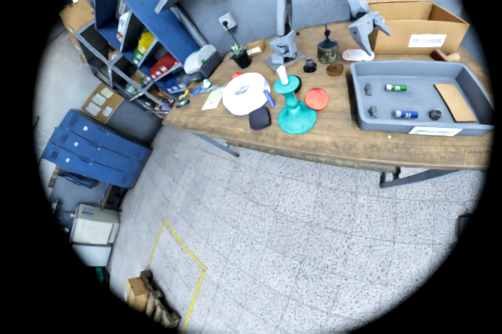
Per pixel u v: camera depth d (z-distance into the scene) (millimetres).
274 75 450
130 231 1301
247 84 419
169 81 1303
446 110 142
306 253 636
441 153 124
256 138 320
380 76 255
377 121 173
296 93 352
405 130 167
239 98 361
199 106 569
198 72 714
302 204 846
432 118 153
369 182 728
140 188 1819
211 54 732
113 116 1914
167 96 1968
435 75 177
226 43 874
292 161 1077
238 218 960
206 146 1670
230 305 511
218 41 874
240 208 1008
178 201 1313
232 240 858
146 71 1173
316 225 723
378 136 198
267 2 558
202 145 1720
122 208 1737
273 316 405
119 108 2019
